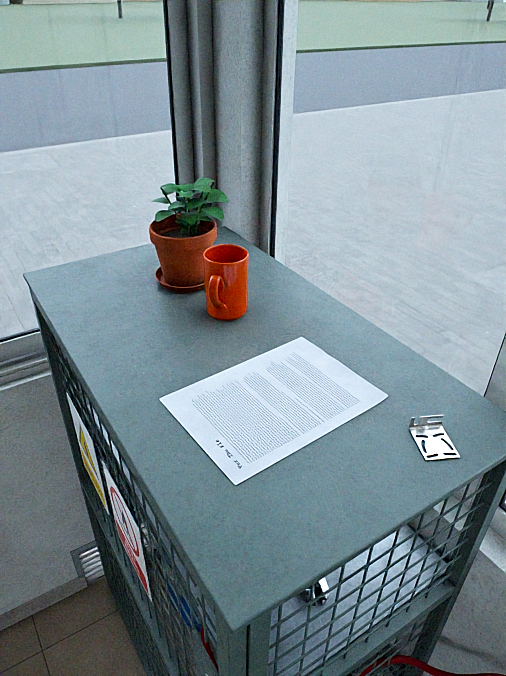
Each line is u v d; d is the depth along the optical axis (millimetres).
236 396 823
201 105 1268
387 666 1058
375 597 958
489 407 807
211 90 1264
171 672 1070
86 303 1059
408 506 653
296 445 737
